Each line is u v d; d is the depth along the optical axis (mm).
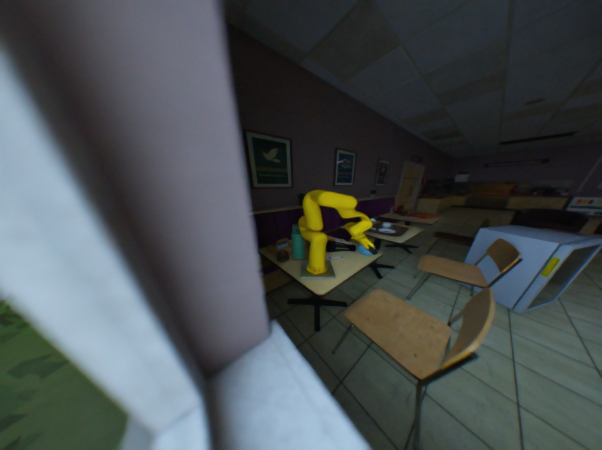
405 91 1984
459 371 856
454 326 1128
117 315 142
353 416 694
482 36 1257
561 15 1106
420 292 1487
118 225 149
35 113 92
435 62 1519
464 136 3880
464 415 693
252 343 342
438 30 1204
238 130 1376
